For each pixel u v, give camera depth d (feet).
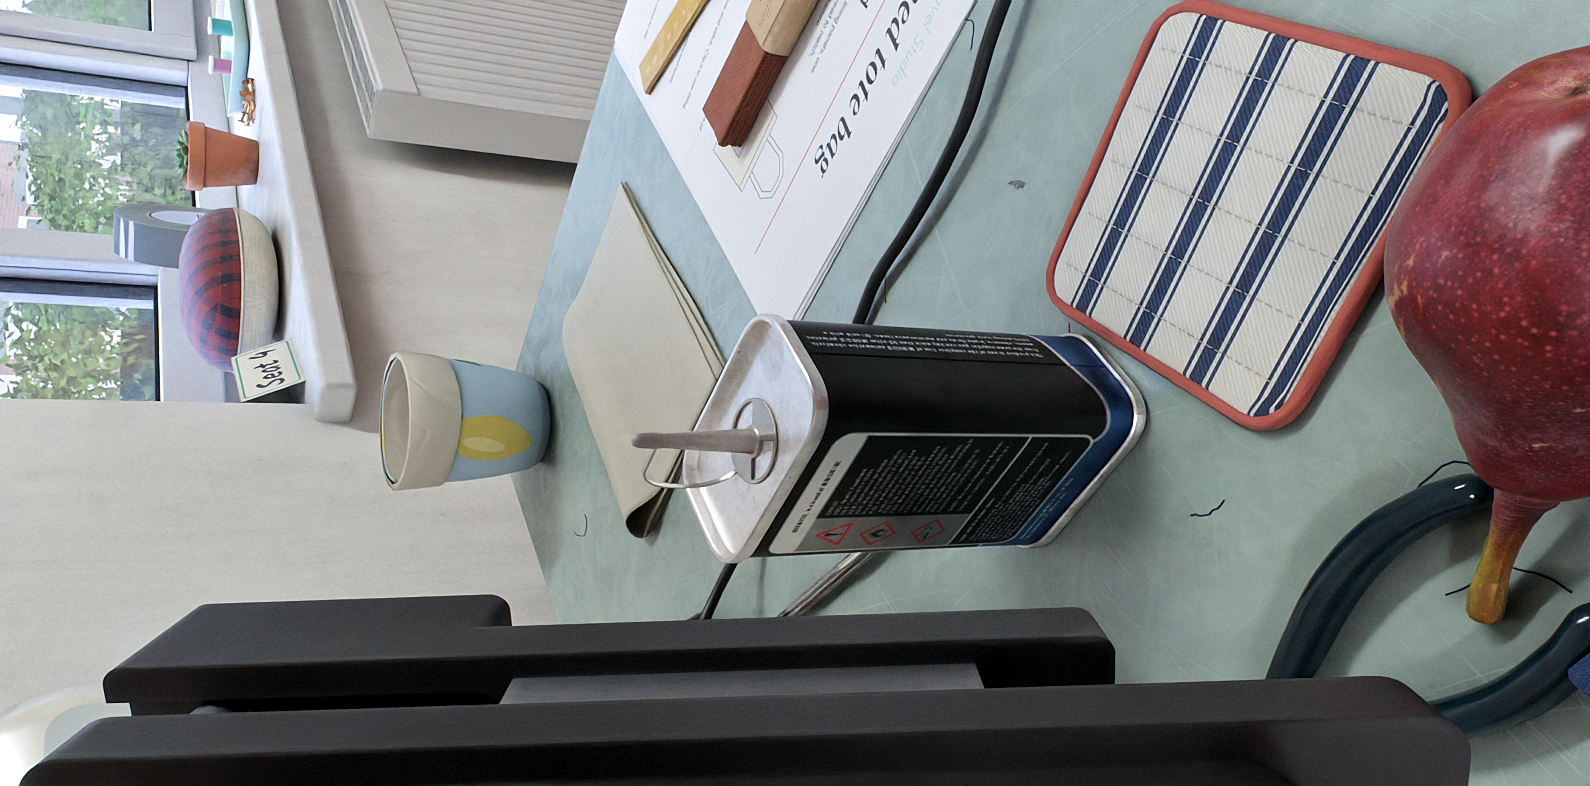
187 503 2.862
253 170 4.641
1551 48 0.795
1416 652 0.871
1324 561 0.891
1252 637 0.996
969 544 1.168
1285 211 0.956
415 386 2.407
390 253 4.018
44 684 2.371
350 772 0.288
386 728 0.296
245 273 3.731
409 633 0.359
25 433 2.877
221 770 0.288
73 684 2.391
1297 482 0.961
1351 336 0.921
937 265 1.388
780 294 1.707
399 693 0.343
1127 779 0.279
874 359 0.998
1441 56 0.861
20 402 2.952
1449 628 0.849
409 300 3.833
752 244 1.786
